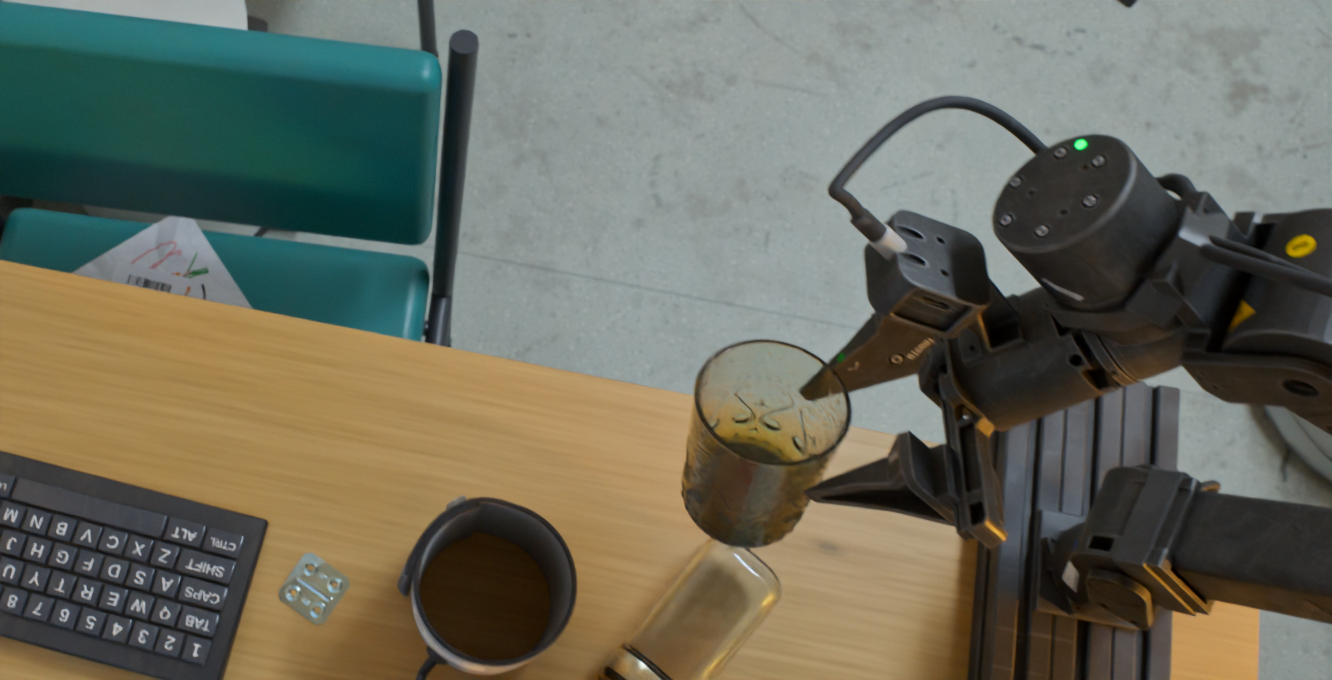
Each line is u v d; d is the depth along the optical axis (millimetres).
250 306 1302
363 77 983
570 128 1881
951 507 627
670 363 1781
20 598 944
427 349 1019
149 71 1005
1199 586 782
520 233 1835
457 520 870
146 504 975
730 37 1923
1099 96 1896
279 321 1025
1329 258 523
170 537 962
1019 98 1895
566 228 1837
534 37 1922
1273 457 1745
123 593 946
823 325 1797
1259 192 1854
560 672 949
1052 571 920
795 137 1877
